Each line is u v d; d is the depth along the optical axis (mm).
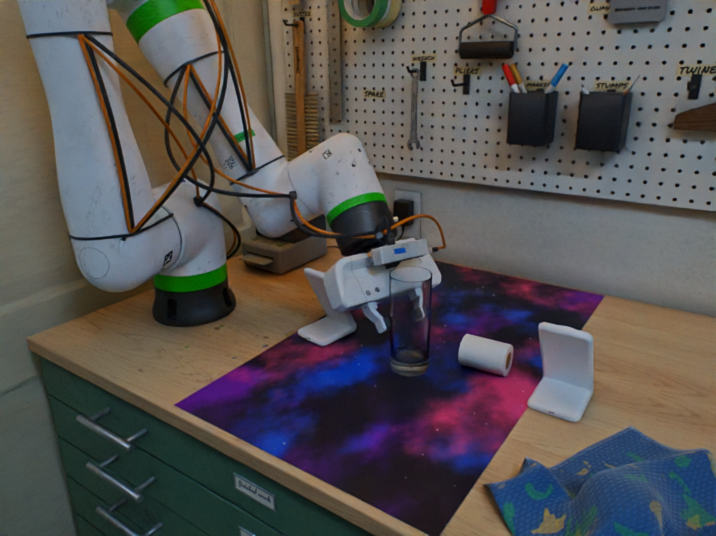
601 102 956
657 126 979
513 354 911
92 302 1158
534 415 760
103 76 765
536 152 1110
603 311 1059
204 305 1029
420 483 642
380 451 694
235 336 986
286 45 1389
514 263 1229
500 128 1138
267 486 714
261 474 714
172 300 1029
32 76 992
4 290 1015
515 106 1041
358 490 633
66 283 1114
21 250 1025
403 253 833
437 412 767
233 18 1346
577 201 1115
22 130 993
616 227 1087
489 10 1053
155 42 874
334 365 887
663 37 938
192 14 881
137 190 813
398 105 1257
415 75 1212
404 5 1182
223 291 1076
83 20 732
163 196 799
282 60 1424
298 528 700
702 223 1003
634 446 698
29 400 1087
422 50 1187
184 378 861
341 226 878
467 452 690
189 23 875
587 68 1016
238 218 1482
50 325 1091
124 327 1027
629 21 947
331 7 1269
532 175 1127
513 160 1141
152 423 842
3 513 1084
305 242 1299
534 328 995
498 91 1119
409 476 653
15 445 1078
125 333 1004
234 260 1353
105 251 804
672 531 555
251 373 869
